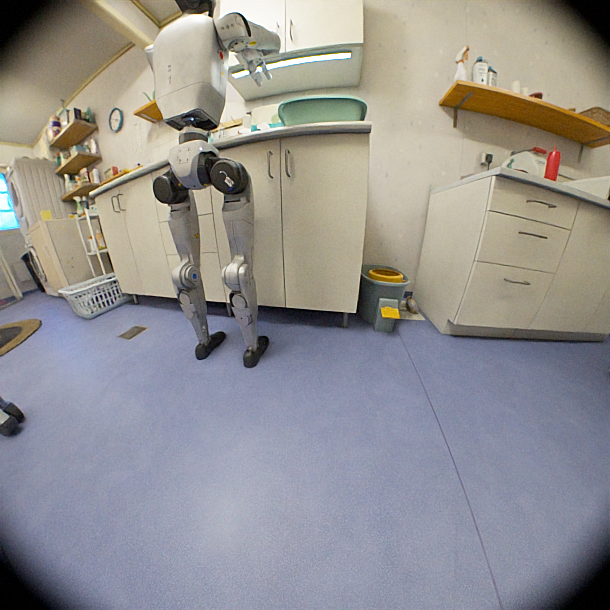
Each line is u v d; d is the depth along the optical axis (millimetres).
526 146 663
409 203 1026
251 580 154
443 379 560
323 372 634
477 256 591
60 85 723
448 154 836
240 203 471
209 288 915
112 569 117
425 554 171
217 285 896
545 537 125
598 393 333
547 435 291
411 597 122
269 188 652
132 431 365
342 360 692
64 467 228
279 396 535
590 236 401
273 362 683
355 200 616
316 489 298
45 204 1108
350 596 135
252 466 339
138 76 830
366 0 487
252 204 509
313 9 420
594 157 509
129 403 444
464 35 473
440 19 461
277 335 857
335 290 787
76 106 952
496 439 331
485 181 501
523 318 633
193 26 205
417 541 192
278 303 870
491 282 613
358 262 715
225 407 485
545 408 363
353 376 611
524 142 657
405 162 923
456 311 724
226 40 252
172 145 1086
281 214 691
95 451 288
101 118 1012
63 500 173
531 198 439
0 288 1213
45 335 711
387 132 865
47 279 1309
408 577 147
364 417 460
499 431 348
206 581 143
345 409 489
